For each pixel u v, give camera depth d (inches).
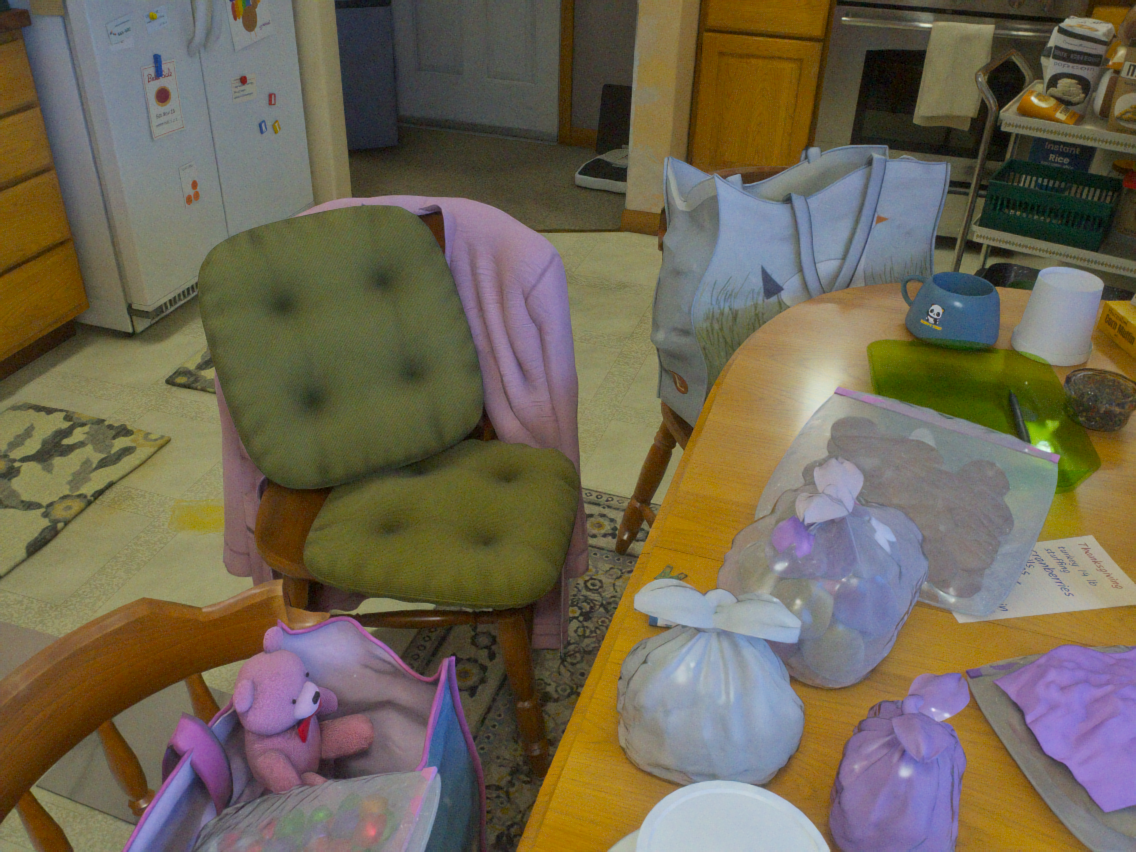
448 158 175.55
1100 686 32.35
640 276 136.08
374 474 61.14
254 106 125.63
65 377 110.78
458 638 78.35
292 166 136.10
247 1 120.37
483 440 69.64
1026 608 38.48
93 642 33.26
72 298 112.20
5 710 30.94
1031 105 94.48
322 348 59.35
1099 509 43.86
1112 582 39.82
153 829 27.30
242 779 32.88
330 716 35.81
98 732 34.51
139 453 98.01
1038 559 40.91
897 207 65.67
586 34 172.63
